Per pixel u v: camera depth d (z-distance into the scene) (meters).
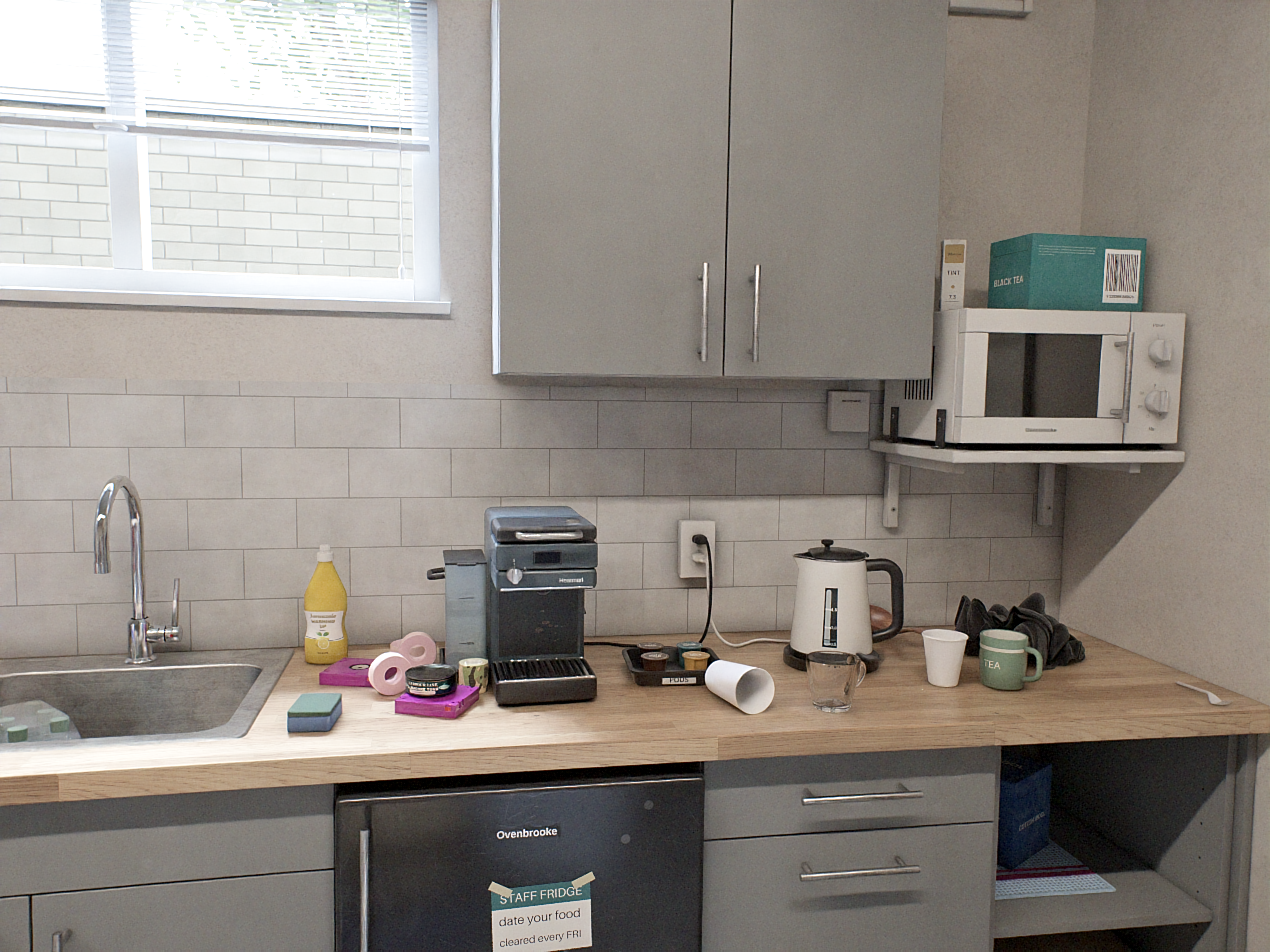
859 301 1.812
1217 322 1.835
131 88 1.898
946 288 2.038
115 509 1.910
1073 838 2.076
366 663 1.812
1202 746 1.820
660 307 1.746
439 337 1.996
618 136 1.705
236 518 1.951
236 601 1.967
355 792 1.452
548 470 2.054
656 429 2.087
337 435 1.971
